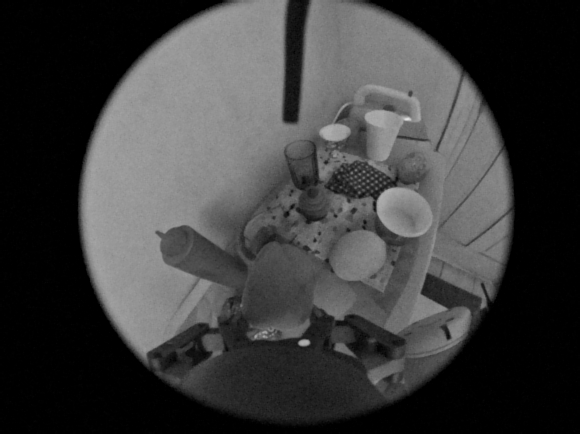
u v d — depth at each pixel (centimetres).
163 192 23.0
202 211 30.9
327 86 48.8
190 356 7.1
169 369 5.1
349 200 35.3
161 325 29.0
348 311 23.7
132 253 20.8
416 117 40.2
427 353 9.3
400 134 46.1
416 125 42.2
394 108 43.5
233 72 23.8
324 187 38.6
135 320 22.7
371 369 5.7
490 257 65.5
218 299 28.3
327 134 41.1
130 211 19.1
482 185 47.9
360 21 33.9
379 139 34.6
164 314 29.3
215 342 9.5
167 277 28.1
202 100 22.2
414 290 23.0
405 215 30.0
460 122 38.8
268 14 21.5
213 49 18.9
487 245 62.0
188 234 18.1
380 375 5.6
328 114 56.8
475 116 34.1
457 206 64.3
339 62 48.2
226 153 30.5
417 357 9.8
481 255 69.0
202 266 19.2
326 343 8.9
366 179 36.5
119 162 15.7
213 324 25.6
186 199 27.0
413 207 28.0
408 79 41.2
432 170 35.7
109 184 15.4
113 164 15.1
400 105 50.0
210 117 24.7
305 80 39.4
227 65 22.3
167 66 15.3
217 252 22.1
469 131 39.0
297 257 14.4
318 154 45.8
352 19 34.5
